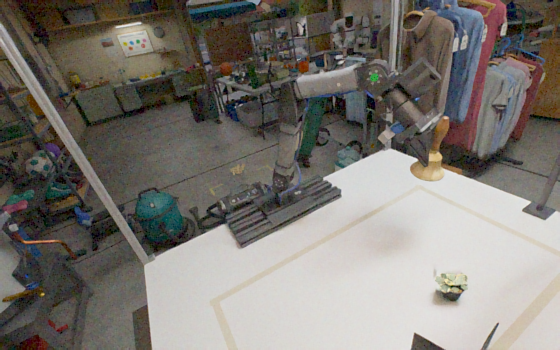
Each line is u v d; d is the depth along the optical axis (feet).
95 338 5.432
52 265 5.325
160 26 22.474
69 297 6.479
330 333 2.029
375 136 7.284
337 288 2.343
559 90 9.248
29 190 7.481
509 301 2.011
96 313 5.950
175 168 11.843
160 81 23.854
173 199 7.426
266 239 3.014
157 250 7.292
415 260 2.454
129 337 5.327
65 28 19.604
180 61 24.221
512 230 2.557
